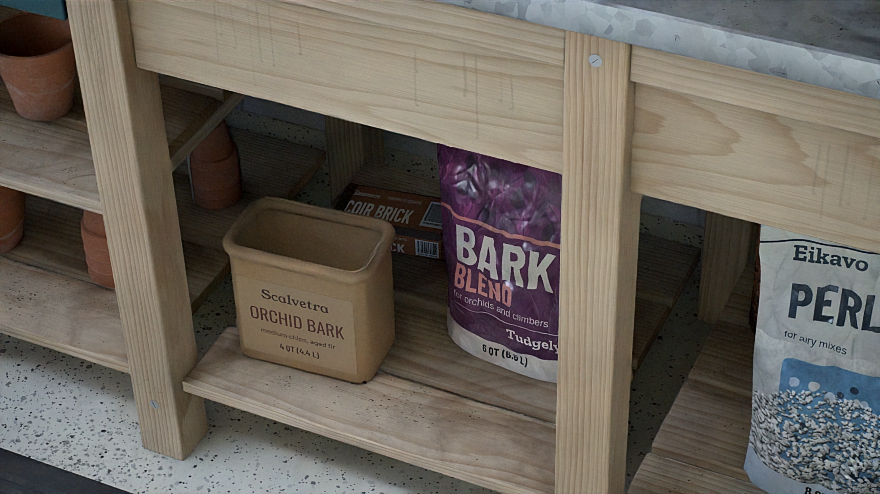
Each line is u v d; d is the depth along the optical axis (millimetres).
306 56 2069
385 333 2507
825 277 2118
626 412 2226
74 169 2423
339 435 2429
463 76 1987
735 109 1859
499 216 2388
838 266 2109
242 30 2088
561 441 2220
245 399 2477
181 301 2454
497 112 1996
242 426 2637
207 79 2158
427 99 2029
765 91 1806
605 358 2107
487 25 1906
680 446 2388
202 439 2618
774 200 1905
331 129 2893
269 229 2534
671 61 1833
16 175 2415
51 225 2790
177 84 2594
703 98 1868
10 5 2194
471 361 2526
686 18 1774
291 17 2045
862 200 1857
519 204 2364
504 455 2382
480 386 2486
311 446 2602
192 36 2128
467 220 2419
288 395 2481
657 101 1895
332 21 2022
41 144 2470
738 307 2603
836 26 1756
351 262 2517
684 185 1944
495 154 2033
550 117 1969
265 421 2644
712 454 2375
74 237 2765
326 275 2375
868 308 2109
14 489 2541
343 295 2398
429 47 1984
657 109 1901
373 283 2416
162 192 2332
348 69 2053
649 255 2700
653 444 2394
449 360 2529
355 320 2420
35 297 2656
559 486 2269
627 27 1801
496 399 2473
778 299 2153
